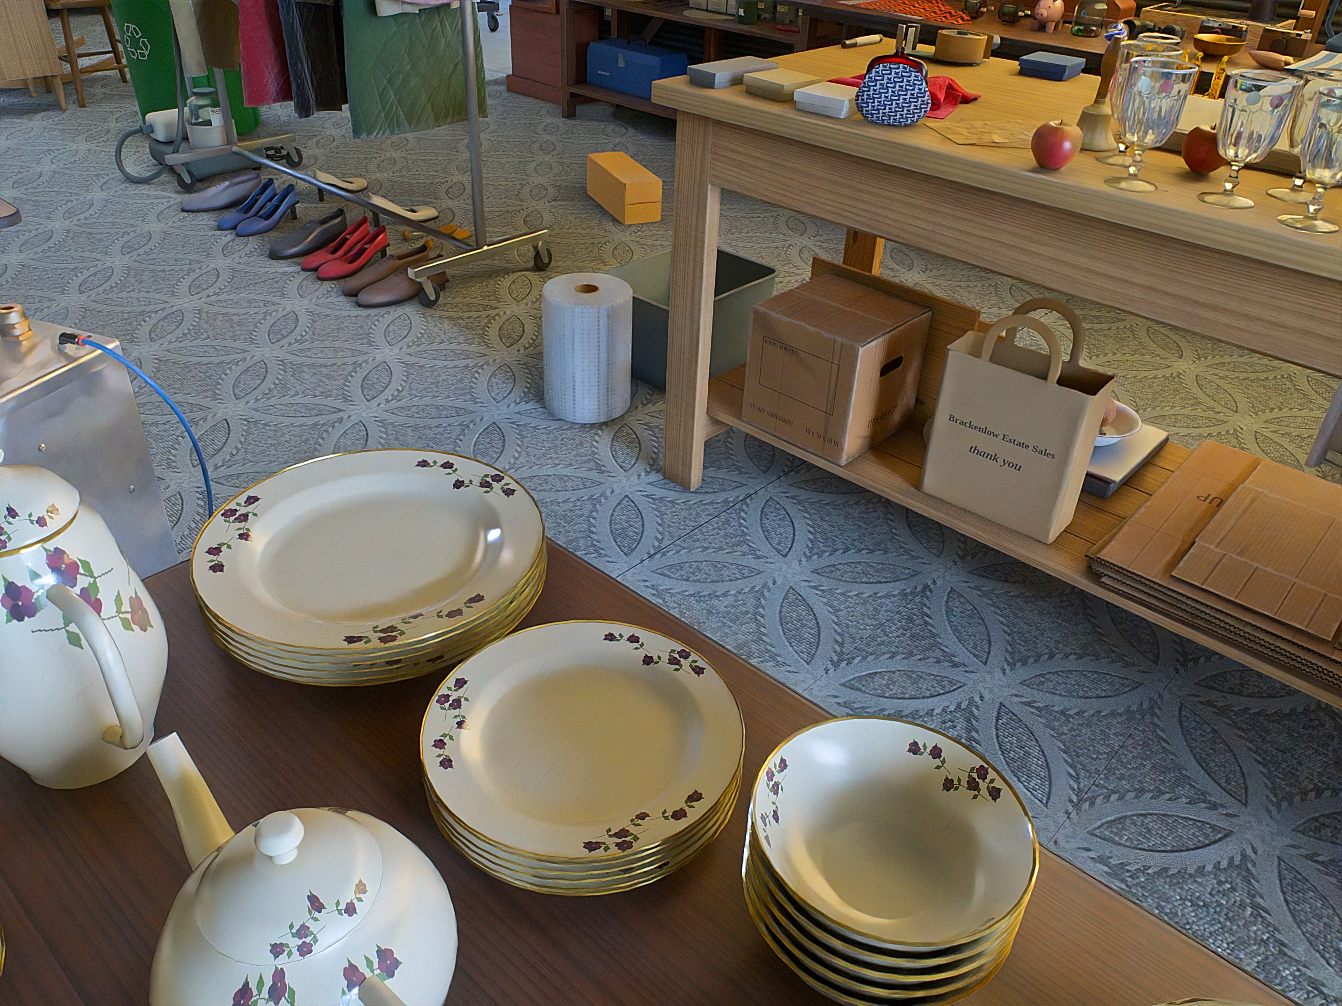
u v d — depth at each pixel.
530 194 4.069
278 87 3.294
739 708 0.678
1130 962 0.595
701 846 0.619
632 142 4.752
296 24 3.125
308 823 0.491
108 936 0.585
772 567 2.120
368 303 3.110
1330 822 1.626
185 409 2.566
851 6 3.528
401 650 0.716
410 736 0.717
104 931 0.587
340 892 0.466
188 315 3.022
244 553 0.800
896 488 2.014
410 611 0.763
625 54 4.811
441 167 4.321
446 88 3.130
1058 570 1.818
